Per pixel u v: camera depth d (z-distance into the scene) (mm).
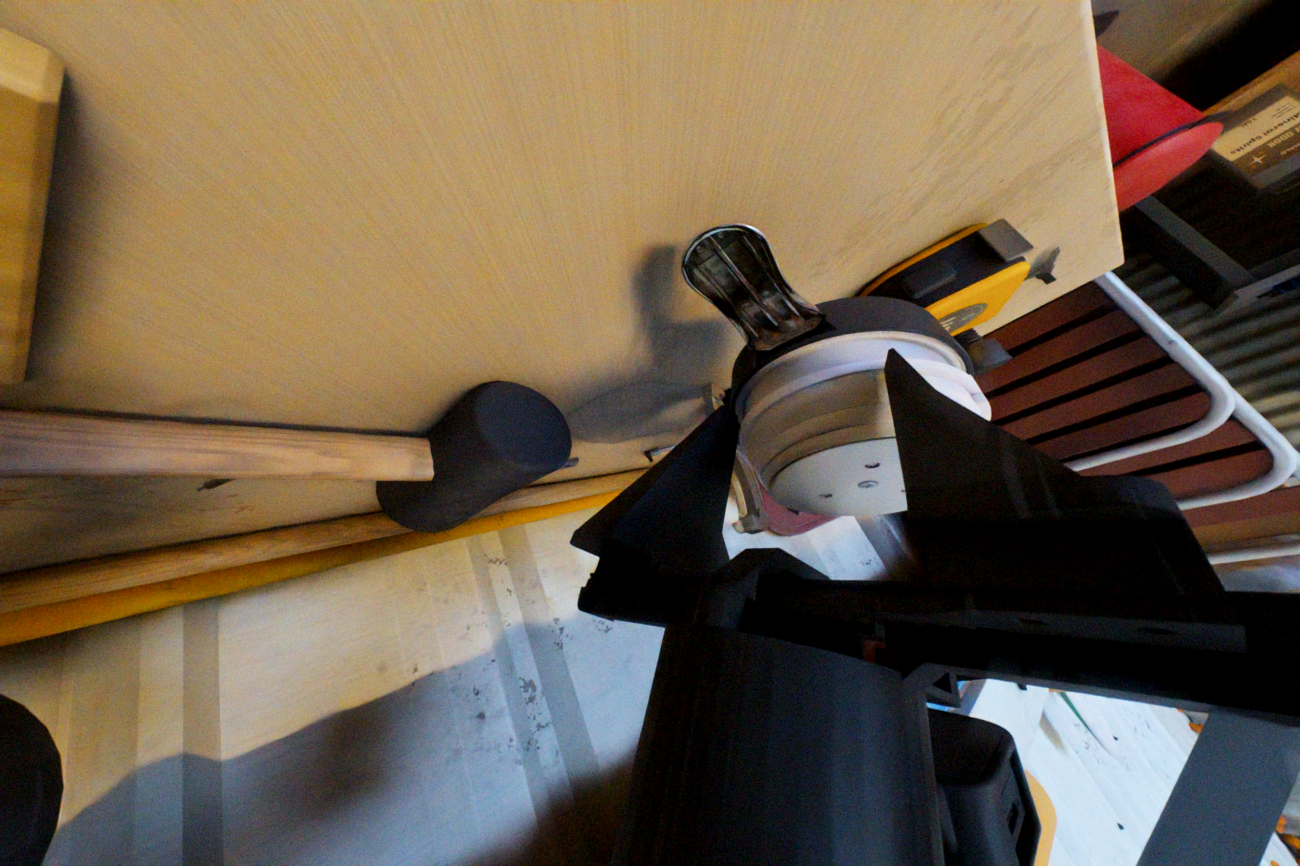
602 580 151
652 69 96
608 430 332
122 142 78
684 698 79
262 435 149
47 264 92
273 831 338
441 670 452
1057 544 58
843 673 73
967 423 78
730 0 88
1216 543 723
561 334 184
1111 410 700
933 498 68
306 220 102
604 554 147
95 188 83
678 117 109
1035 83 138
